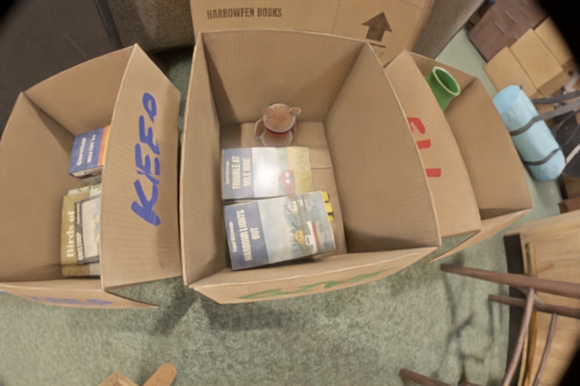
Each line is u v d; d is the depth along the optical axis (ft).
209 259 0.967
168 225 0.999
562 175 2.630
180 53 1.995
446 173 0.943
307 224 1.163
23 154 0.777
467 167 1.540
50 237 1.012
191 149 0.784
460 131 1.541
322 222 1.175
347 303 1.556
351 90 1.290
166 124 1.090
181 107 1.809
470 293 1.692
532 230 1.458
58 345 1.122
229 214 1.129
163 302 1.404
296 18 1.195
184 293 1.443
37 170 0.915
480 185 1.416
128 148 0.776
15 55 0.597
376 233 1.216
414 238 0.878
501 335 1.602
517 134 2.149
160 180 0.987
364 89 1.135
